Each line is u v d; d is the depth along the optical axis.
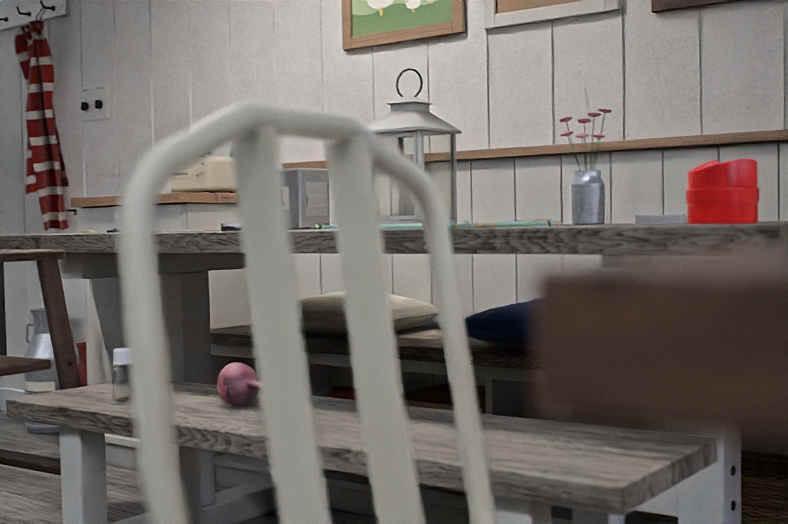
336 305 2.774
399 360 2.629
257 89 3.466
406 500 0.794
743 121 2.503
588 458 1.347
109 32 3.916
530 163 2.802
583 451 1.388
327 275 3.250
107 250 2.170
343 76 3.243
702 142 2.495
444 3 2.994
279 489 0.719
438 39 3.024
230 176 3.275
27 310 4.312
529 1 2.828
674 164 2.560
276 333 0.714
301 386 0.704
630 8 2.664
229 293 3.207
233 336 2.928
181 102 3.692
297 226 2.316
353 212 0.809
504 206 2.856
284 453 0.715
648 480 1.260
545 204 2.780
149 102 3.795
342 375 3.297
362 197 0.804
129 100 3.862
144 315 0.607
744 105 2.500
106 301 3.428
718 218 1.435
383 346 0.800
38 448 3.656
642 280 0.255
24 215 4.298
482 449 0.893
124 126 3.886
